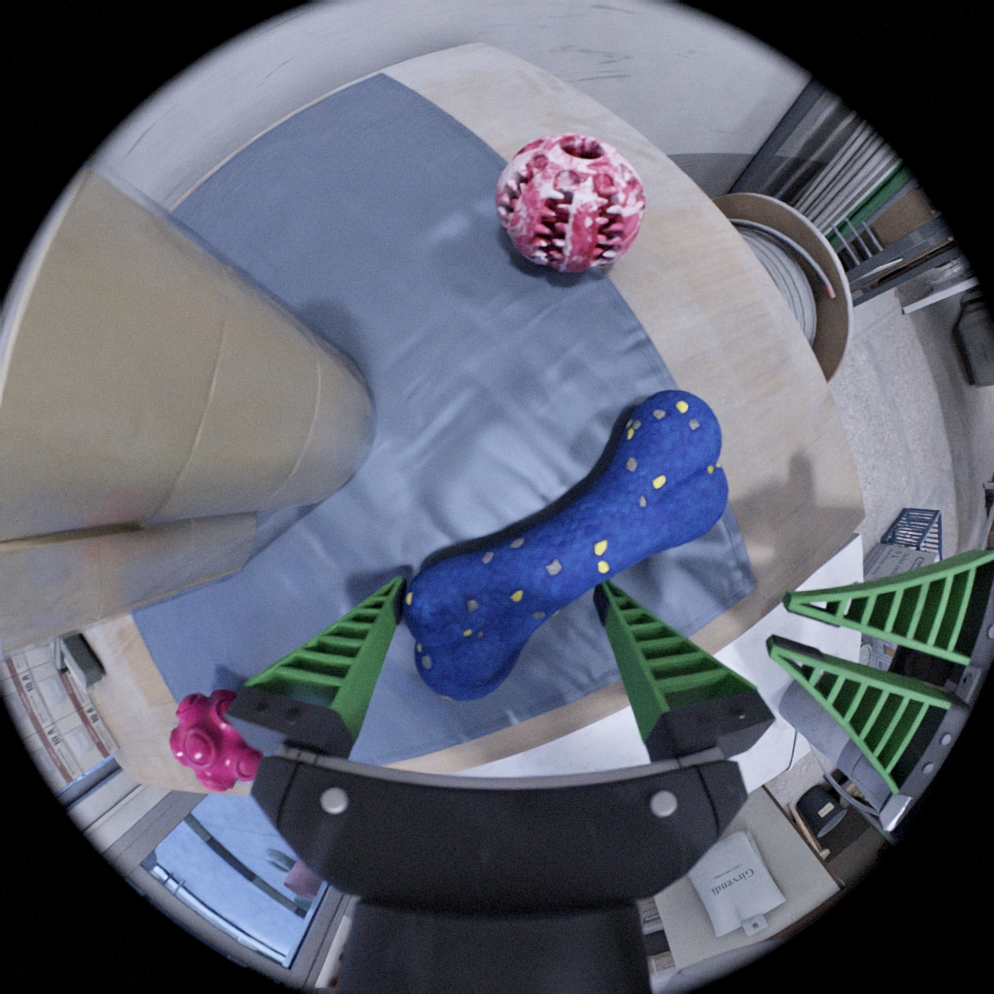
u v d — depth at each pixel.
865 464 0.851
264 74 0.088
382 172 0.146
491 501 0.152
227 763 0.113
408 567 0.155
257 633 0.162
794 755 0.313
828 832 0.652
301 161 0.147
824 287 0.359
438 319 0.149
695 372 0.145
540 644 0.154
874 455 0.845
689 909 0.400
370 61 0.129
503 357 0.149
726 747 0.060
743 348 0.142
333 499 0.156
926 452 0.806
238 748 0.123
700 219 0.138
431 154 0.143
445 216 0.142
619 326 0.145
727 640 0.150
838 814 0.655
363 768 0.059
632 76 0.204
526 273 0.146
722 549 0.147
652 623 0.106
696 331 0.144
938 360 0.748
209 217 0.153
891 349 0.799
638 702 0.084
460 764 0.161
